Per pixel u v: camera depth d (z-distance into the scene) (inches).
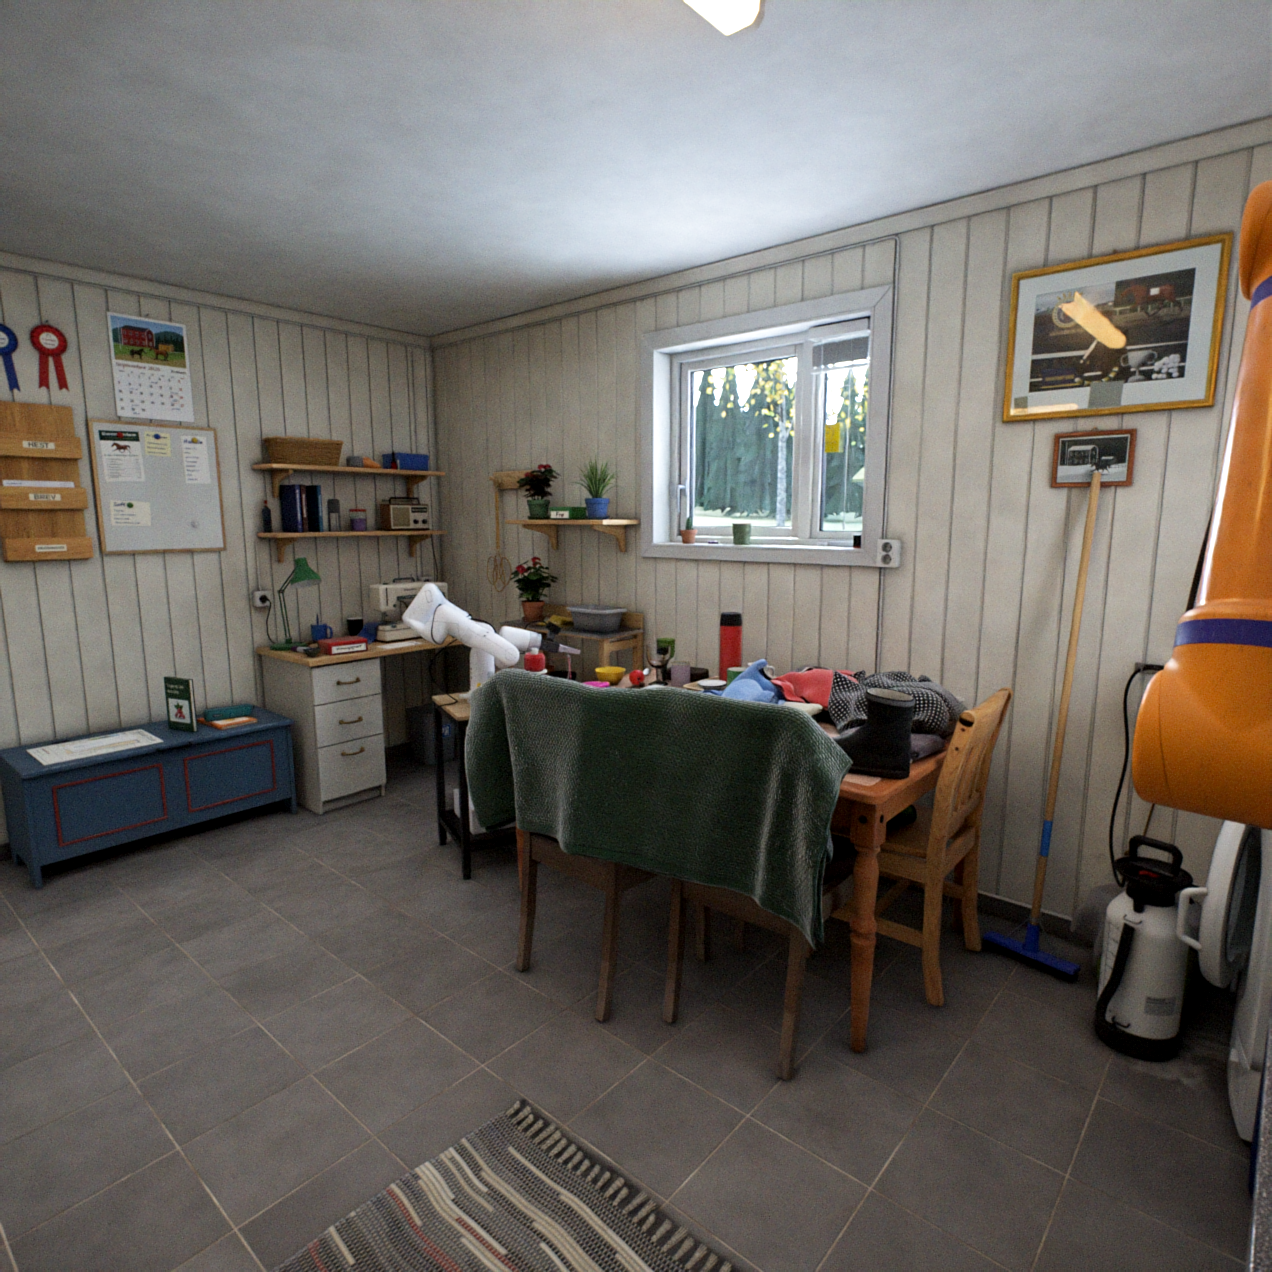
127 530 130.78
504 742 87.37
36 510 121.24
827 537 120.06
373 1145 67.10
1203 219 81.94
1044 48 65.37
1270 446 32.70
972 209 96.00
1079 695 95.16
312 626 153.54
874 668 112.35
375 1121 69.76
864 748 76.80
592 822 77.49
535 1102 71.99
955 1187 62.79
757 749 70.24
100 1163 65.28
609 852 77.63
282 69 68.22
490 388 160.58
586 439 144.43
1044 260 92.12
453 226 105.18
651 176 89.83
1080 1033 81.43
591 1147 66.84
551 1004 86.45
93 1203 61.48
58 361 121.74
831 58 66.74
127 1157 65.89
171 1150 66.61
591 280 129.35
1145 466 87.91
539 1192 62.13
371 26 62.26
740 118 76.78
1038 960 92.44
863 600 112.20
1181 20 61.71
